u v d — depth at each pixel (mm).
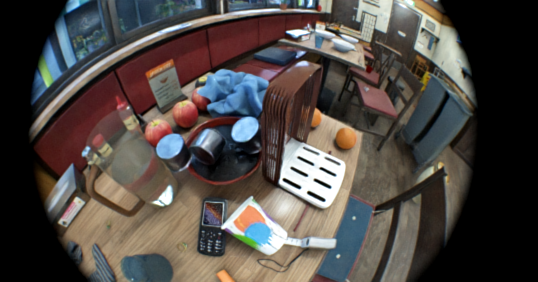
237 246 239
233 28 1137
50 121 276
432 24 1371
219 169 308
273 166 276
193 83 637
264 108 201
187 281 175
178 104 414
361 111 1032
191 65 991
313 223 266
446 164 914
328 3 3168
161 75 449
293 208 292
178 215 274
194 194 312
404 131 1136
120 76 591
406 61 2707
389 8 2118
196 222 268
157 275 169
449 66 1188
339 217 267
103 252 160
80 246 134
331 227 254
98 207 240
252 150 315
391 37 2653
